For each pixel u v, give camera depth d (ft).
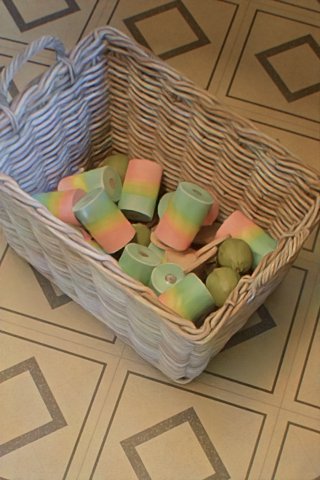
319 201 4.347
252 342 5.196
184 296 4.627
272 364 5.151
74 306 5.272
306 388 5.102
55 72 4.576
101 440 5.005
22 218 4.598
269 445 4.992
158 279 4.848
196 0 6.059
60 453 4.981
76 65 4.674
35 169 5.013
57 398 5.086
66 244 4.319
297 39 5.944
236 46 5.919
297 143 5.653
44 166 5.085
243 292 4.181
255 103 5.757
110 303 4.656
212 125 4.637
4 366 5.150
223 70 5.848
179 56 5.887
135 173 5.185
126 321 4.834
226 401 5.078
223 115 4.511
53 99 4.708
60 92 4.784
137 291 4.211
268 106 5.749
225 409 5.062
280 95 5.780
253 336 5.208
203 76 5.830
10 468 4.953
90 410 5.062
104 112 5.187
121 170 5.294
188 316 4.653
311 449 4.984
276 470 4.945
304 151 5.632
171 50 5.905
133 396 5.089
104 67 4.872
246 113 5.729
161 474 4.940
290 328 5.224
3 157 4.697
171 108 4.769
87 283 4.720
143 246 5.030
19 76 5.835
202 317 5.193
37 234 4.611
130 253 4.882
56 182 5.313
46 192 5.269
